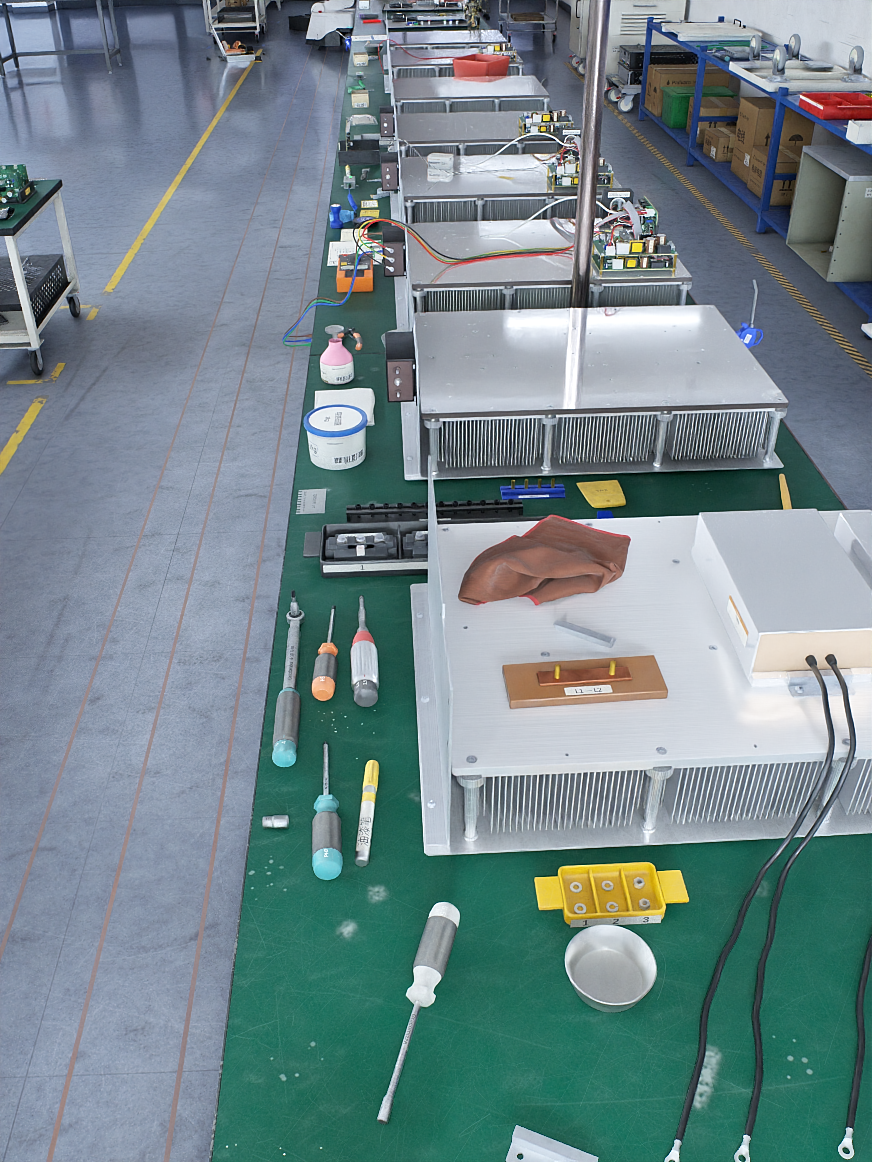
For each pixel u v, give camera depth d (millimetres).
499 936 983
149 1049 1723
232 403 3792
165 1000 1799
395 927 993
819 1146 813
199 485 3296
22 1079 1679
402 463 1757
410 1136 827
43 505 3209
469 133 3332
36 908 1962
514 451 1706
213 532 3063
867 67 5374
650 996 928
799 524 1225
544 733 1035
